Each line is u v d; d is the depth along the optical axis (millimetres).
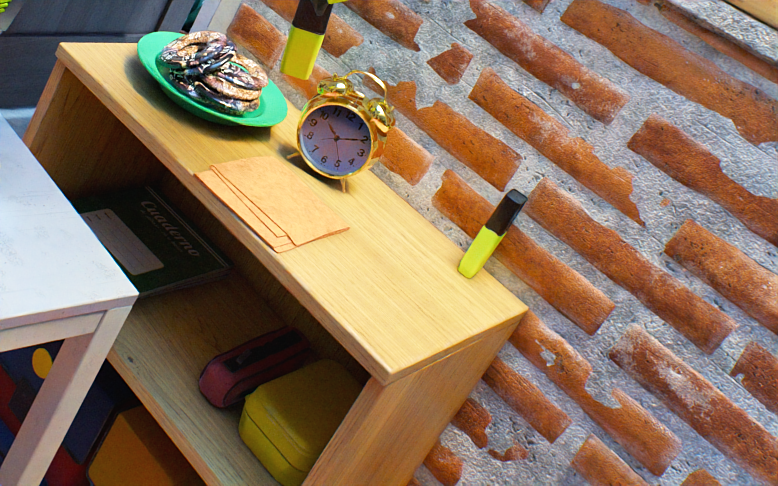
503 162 1316
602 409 1242
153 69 1335
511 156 1310
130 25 2982
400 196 1413
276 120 1356
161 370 1310
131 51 1426
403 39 1407
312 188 1310
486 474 1337
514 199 1252
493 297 1276
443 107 1370
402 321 1126
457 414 1363
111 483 1388
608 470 1237
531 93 1294
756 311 1136
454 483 1365
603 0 1236
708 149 1164
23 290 932
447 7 1364
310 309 1093
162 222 1563
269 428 1232
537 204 1288
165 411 1250
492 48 1327
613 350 1231
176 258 1496
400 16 1410
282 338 1395
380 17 1430
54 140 1432
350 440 1075
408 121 1404
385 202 1374
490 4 1327
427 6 1385
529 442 1301
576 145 1257
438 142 1375
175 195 1673
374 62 1437
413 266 1250
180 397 1283
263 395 1252
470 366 1259
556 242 1274
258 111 1406
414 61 1397
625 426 1225
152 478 1337
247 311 1510
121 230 1494
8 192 1054
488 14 1328
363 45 1449
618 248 1225
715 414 1163
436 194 1378
